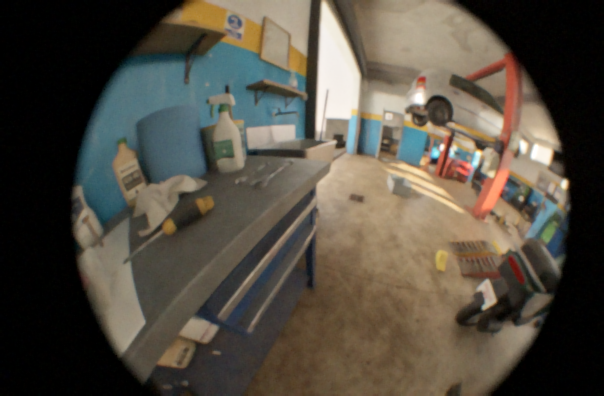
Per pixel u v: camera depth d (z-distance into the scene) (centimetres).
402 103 398.9
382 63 337.8
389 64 329.2
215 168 43.1
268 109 82.9
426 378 28.5
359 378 39.8
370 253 121.5
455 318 51.0
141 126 13.2
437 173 391.9
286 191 26.7
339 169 331.2
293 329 66.5
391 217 170.5
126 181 14.7
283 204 25.1
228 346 39.4
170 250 11.9
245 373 30.2
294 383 37.5
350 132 480.8
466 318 40.3
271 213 22.2
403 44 177.6
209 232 15.9
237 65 43.3
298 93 85.6
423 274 97.4
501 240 116.0
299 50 77.1
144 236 12.3
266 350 42.8
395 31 133.2
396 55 250.9
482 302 31.6
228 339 42.6
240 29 26.8
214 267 12.6
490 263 74.9
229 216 19.2
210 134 35.2
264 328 52.5
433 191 264.7
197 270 10.8
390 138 671.2
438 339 48.5
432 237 137.3
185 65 19.9
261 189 27.3
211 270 12.2
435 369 31.3
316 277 100.7
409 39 144.8
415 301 78.1
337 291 91.0
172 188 21.2
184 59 17.5
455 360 29.6
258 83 54.3
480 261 84.6
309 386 36.6
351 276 101.7
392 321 68.6
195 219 17.4
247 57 44.8
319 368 46.5
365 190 235.7
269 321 56.2
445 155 352.3
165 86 18.4
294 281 78.7
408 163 507.1
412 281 93.3
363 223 158.7
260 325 53.4
